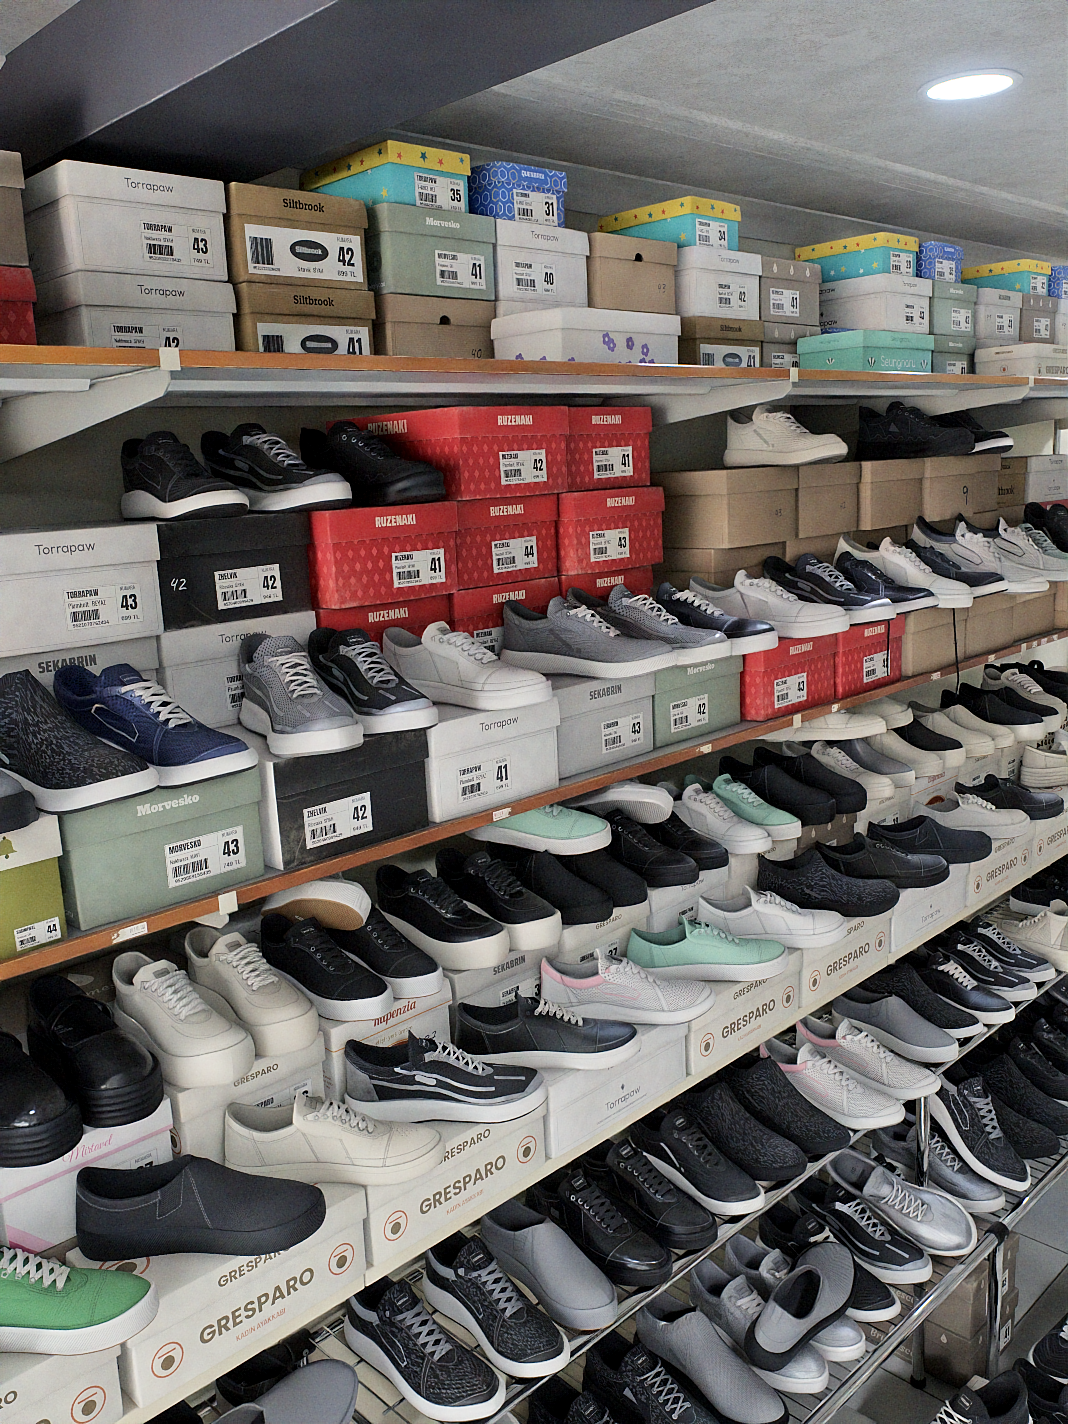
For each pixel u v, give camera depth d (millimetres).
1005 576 2643
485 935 1701
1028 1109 2545
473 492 1852
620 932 1949
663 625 1940
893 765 2507
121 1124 1331
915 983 2436
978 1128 2322
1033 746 2999
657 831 2132
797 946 2025
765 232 2927
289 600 1682
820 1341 1932
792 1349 1839
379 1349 1566
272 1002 1495
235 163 1667
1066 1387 2050
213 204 1551
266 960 1699
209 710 1618
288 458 1677
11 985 1837
